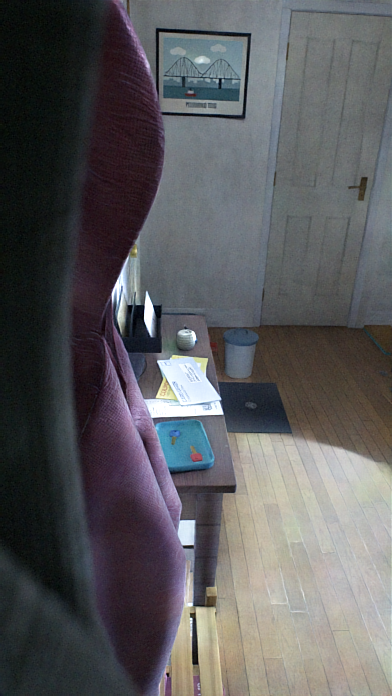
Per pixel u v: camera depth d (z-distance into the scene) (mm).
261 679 1434
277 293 3621
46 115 91
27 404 114
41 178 96
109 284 558
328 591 1704
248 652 1503
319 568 1788
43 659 70
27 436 116
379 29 2934
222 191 3266
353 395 2879
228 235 3396
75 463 129
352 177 3304
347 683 1433
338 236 3469
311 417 2657
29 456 118
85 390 624
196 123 3077
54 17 83
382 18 2911
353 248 3510
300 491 2144
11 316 105
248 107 3057
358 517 2019
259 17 2855
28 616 68
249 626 1578
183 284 3528
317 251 3503
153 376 1367
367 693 1411
